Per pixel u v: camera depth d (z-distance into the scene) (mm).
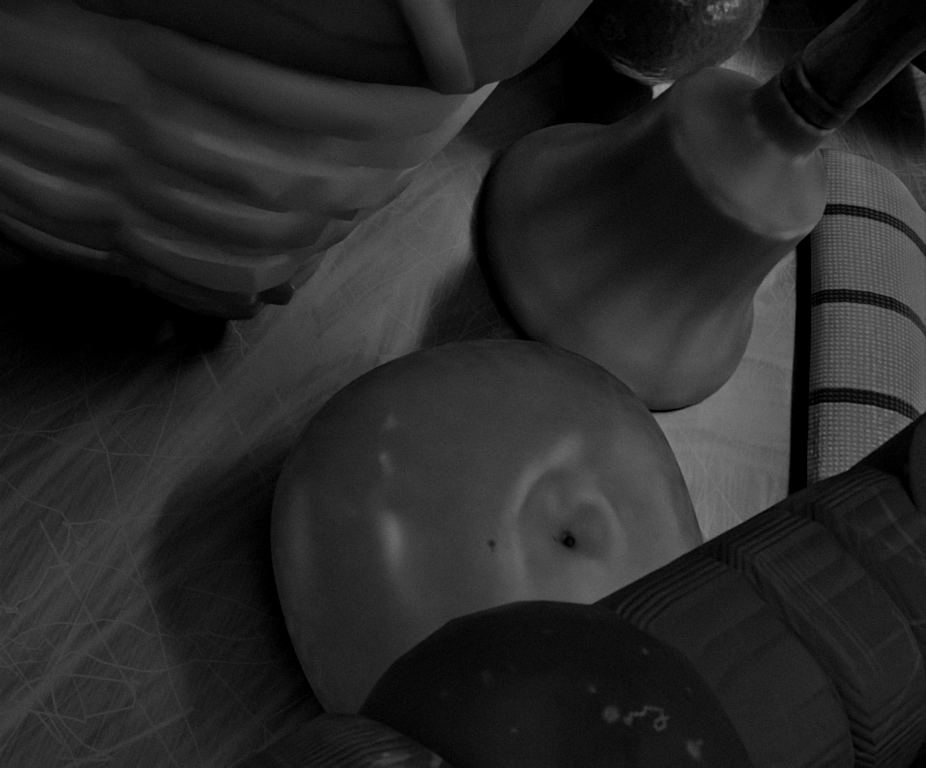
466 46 87
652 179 196
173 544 166
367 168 113
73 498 161
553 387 154
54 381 167
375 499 136
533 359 159
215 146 107
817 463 236
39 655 149
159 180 122
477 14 84
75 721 147
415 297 210
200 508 171
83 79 97
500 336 216
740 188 187
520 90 251
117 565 160
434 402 146
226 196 125
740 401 242
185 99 99
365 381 152
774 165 188
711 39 236
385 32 82
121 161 118
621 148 204
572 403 152
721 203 188
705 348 223
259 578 170
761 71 308
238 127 104
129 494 166
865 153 318
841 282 263
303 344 193
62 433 164
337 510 137
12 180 129
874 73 167
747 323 239
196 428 176
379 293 206
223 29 83
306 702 165
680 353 220
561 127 240
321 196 117
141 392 174
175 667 158
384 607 132
